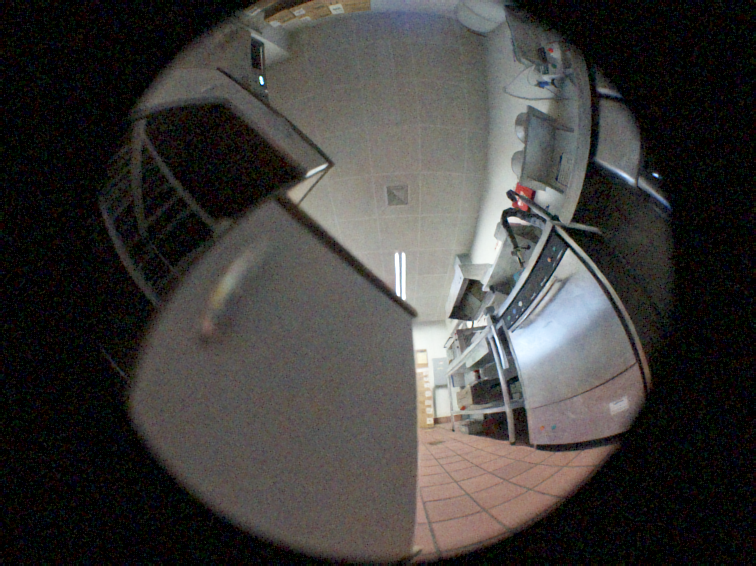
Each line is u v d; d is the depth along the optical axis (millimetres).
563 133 405
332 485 60
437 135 1490
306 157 306
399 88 1120
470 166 1697
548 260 458
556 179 659
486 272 1549
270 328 121
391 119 1372
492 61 537
